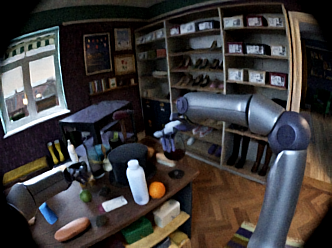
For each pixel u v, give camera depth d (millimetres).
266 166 1829
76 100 2246
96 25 2112
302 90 4331
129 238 767
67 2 1564
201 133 2324
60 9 1559
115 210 621
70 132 2114
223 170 2188
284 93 1558
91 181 766
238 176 2017
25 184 231
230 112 334
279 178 230
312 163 1854
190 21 2127
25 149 1709
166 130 603
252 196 1628
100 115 1454
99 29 2176
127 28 2516
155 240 833
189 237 1150
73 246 403
